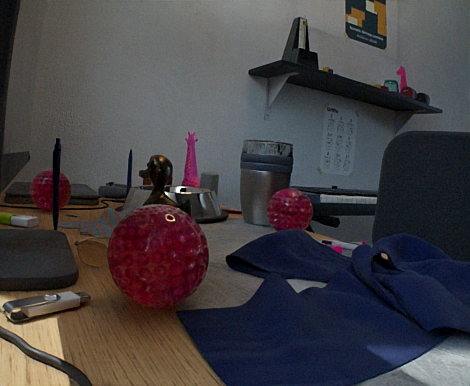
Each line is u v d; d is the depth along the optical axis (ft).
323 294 1.149
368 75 5.714
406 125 6.296
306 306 0.981
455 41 6.922
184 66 4.280
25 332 0.761
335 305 1.073
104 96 3.891
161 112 4.221
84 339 0.780
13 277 0.983
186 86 4.324
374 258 1.451
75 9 3.601
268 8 4.715
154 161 1.847
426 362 0.763
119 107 3.986
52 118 3.657
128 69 3.976
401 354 0.791
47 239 1.467
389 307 1.084
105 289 1.110
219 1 4.377
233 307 1.044
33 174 3.631
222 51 4.484
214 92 4.502
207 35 4.364
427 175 3.348
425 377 0.698
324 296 1.133
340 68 5.414
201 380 0.678
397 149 3.634
